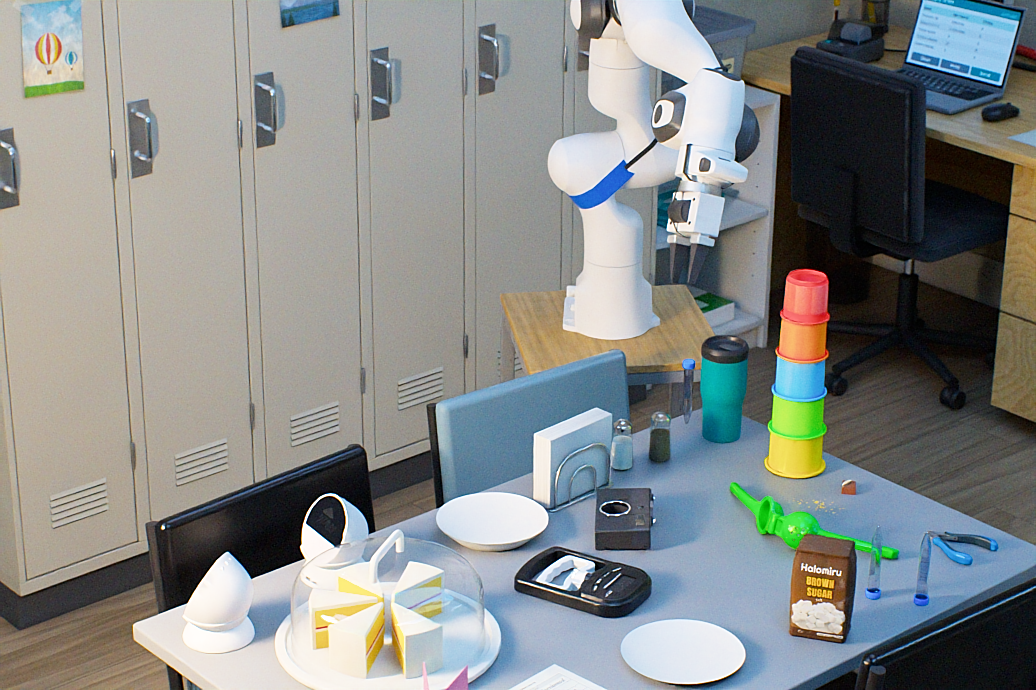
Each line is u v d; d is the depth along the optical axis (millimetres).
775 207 6423
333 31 4756
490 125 5138
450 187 5114
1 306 4421
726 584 3405
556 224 5379
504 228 5267
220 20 4556
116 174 4501
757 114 5928
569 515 3611
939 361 5829
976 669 3205
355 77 4834
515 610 3327
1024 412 5602
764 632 3274
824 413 5750
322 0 4710
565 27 5201
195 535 3419
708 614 3321
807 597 3226
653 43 3732
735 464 3789
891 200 5529
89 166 4454
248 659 3192
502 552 3494
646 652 3215
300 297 4917
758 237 6043
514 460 3897
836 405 5796
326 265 4939
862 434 5635
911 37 5976
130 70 4449
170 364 4736
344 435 5128
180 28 4498
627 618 3308
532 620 3301
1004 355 5605
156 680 4531
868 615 3322
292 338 4938
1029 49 6022
